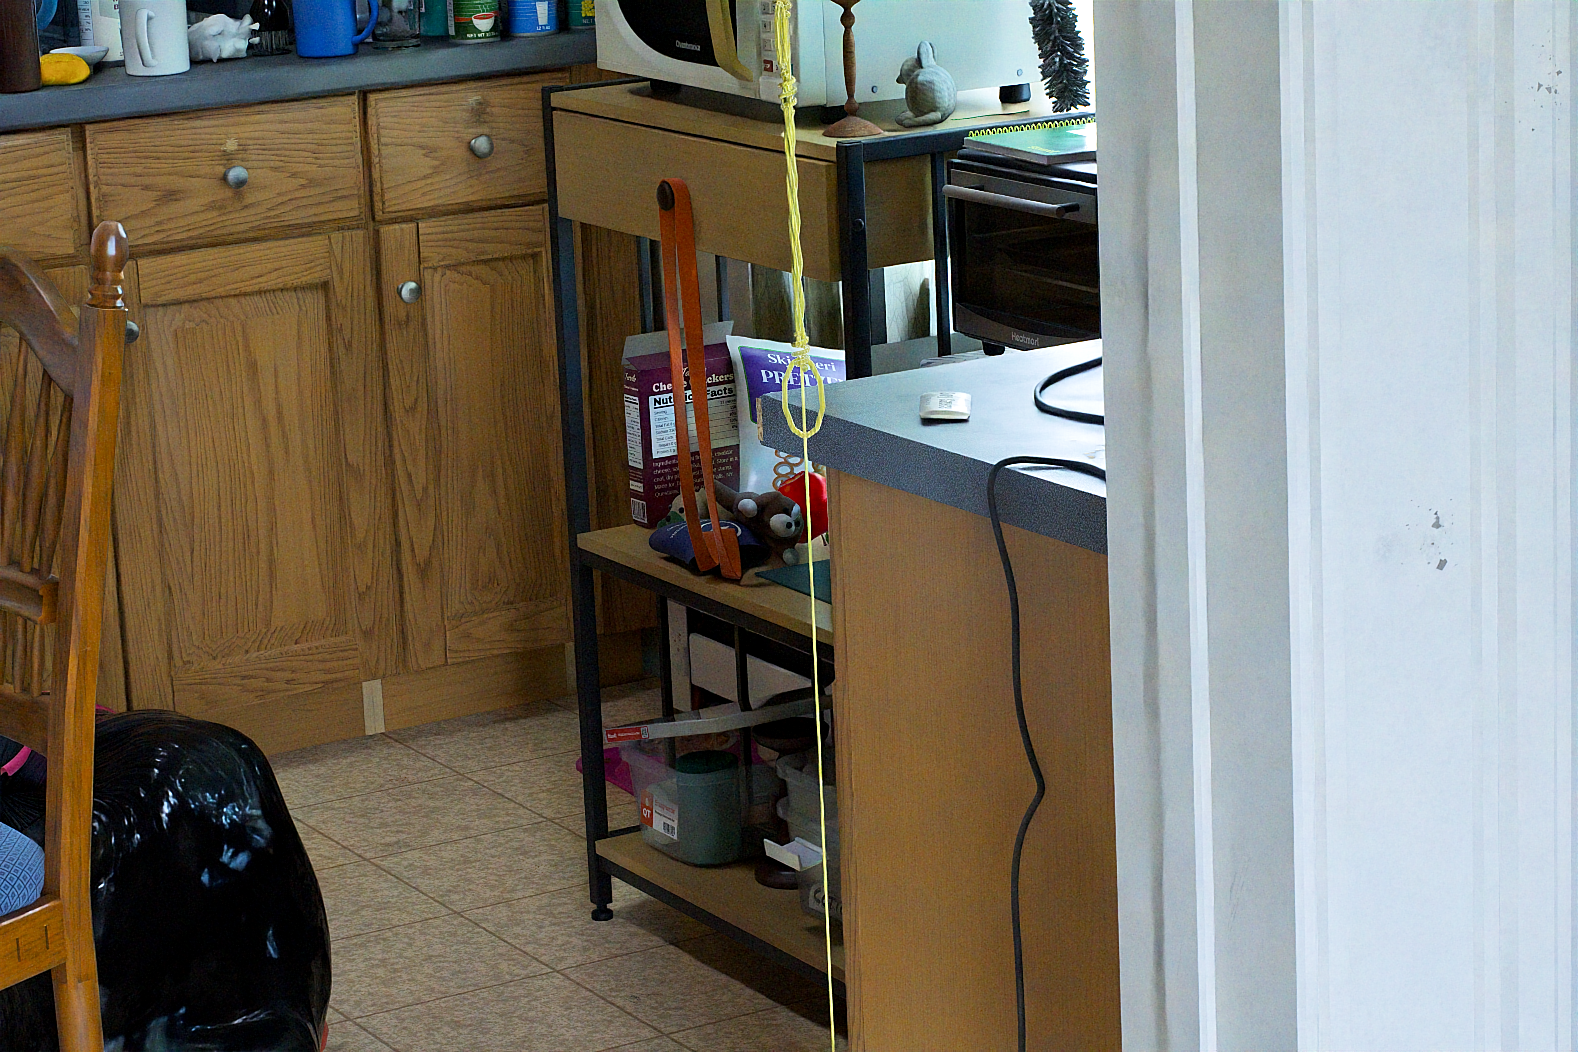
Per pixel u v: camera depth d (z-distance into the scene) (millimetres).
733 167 4059
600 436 5404
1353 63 2147
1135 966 2385
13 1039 4014
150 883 4013
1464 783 2277
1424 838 2269
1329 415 2178
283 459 5152
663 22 4257
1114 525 2331
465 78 5209
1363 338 2183
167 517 5092
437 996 4397
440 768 5240
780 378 4503
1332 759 2222
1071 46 4033
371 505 5226
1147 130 2221
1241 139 2168
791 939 4233
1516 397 2232
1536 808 2290
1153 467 2267
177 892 4032
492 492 5315
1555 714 2287
